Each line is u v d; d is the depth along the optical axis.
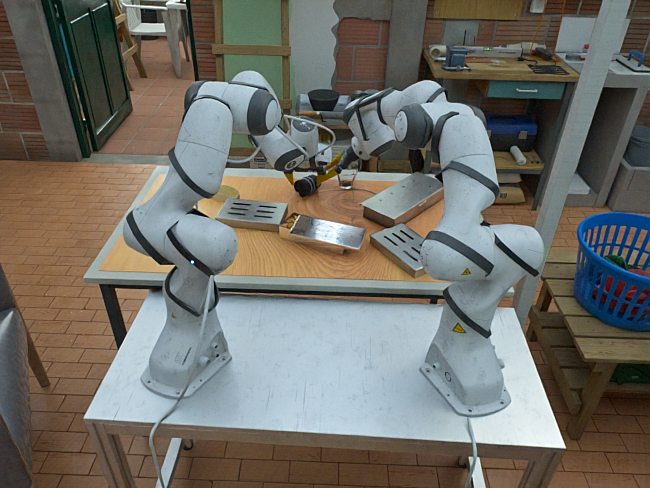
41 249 2.822
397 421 1.110
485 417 1.123
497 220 3.162
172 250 1.035
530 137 3.221
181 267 1.056
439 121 1.105
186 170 1.039
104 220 3.077
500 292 1.062
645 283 1.572
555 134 2.978
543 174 3.123
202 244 1.014
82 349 2.221
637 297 1.617
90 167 3.650
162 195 1.047
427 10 3.078
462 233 1.011
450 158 1.069
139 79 5.330
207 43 3.227
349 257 1.527
